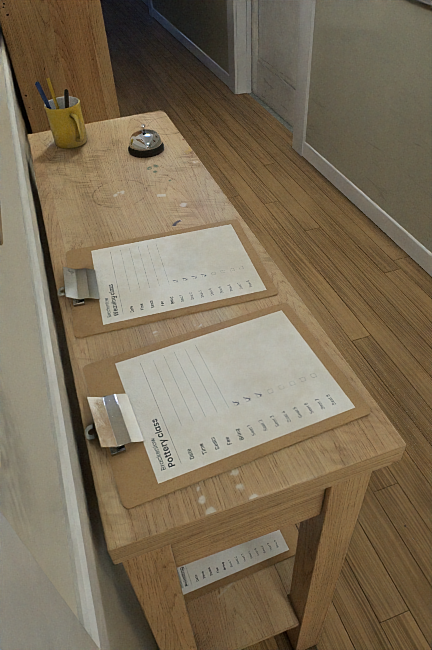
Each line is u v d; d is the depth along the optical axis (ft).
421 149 6.674
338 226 8.096
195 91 12.616
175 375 2.290
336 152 8.722
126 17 18.177
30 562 0.687
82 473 2.130
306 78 8.897
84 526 1.475
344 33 7.607
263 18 10.778
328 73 8.310
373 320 6.534
